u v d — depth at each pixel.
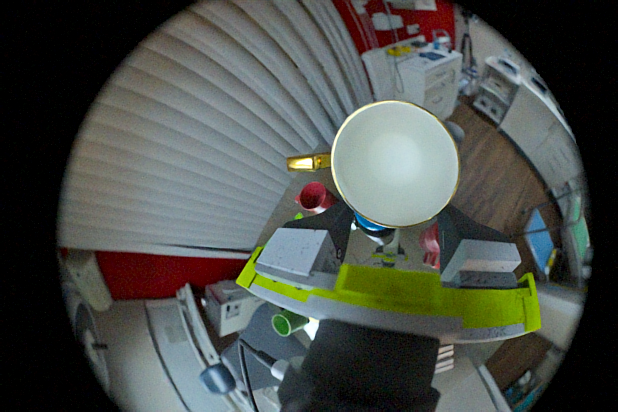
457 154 0.056
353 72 0.528
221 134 0.519
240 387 0.436
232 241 1.167
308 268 0.069
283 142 0.788
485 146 0.815
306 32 0.233
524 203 0.586
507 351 0.449
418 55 0.371
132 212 0.360
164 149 0.344
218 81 0.284
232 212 0.957
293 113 0.639
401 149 0.142
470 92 0.647
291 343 0.743
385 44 0.407
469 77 0.506
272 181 0.988
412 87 0.583
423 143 0.099
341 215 0.099
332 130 0.892
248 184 0.871
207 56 0.159
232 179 0.758
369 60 0.455
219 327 1.074
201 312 1.475
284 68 0.385
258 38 0.191
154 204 0.469
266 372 0.563
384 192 0.141
